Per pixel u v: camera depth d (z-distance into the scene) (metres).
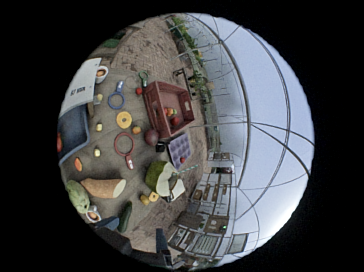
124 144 0.254
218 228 1.178
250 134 1.721
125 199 0.200
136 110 0.303
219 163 5.180
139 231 0.550
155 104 0.404
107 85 0.139
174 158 0.558
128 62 0.593
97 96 0.107
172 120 0.512
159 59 1.274
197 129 3.712
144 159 0.344
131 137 0.280
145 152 0.353
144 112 0.349
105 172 0.159
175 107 0.598
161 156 0.456
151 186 0.261
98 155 0.136
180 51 2.524
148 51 0.849
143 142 0.346
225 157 5.082
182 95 0.612
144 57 0.843
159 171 0.278
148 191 0.328
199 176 3.774
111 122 0.197
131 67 0.701
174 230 1.420
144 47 0.683
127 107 0.257
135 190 0.262
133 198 0.238
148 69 1.061
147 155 0.363
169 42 1.464
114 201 0.150
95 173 0.119
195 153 3.305
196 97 4.071
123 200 0.190
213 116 4.662
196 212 2.069
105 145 0.175
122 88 0.203
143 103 0.337
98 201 0.084
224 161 4.911
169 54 1.639
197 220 1.518
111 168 0.187
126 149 0.261
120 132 0.237
